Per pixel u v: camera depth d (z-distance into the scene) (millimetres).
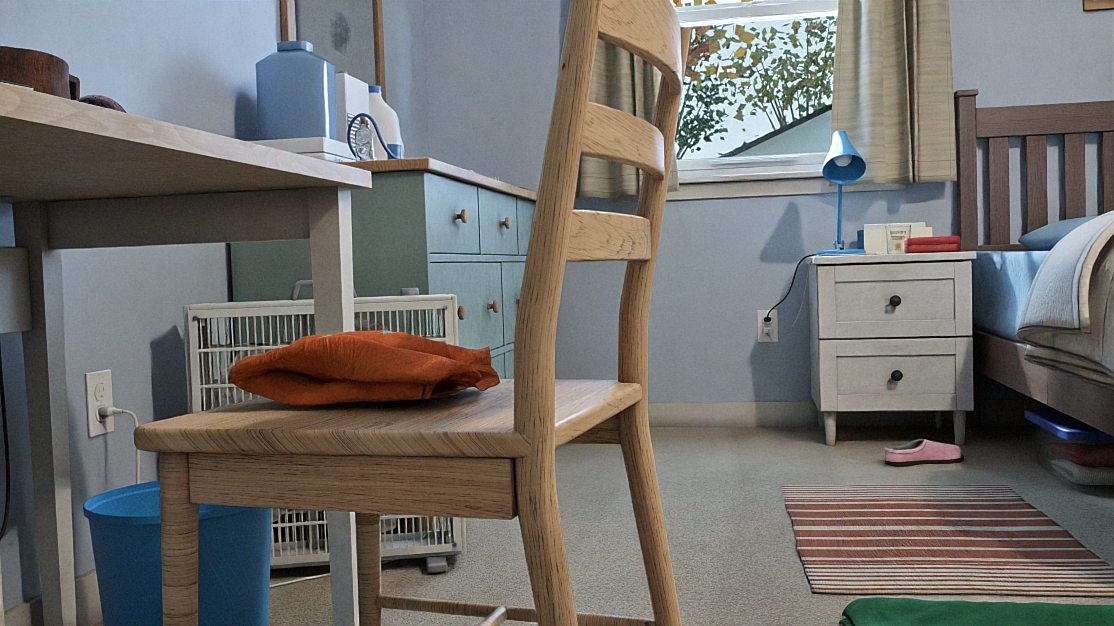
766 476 2795
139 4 1980
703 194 3628
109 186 1364
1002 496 2443
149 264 1993
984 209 3471
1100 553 1979
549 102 3725
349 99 2436
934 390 3123
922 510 2337
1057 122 3352
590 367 3747
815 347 3305
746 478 2778
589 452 3246
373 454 880
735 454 3128
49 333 1583
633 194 3532
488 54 3757
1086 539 2078
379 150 2862
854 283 3150
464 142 3791
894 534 2145
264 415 1000
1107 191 3342
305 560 1989
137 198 1550
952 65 3466
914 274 3109
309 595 1892
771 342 3624
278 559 1981
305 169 1303
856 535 2148
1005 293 2979
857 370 3161
